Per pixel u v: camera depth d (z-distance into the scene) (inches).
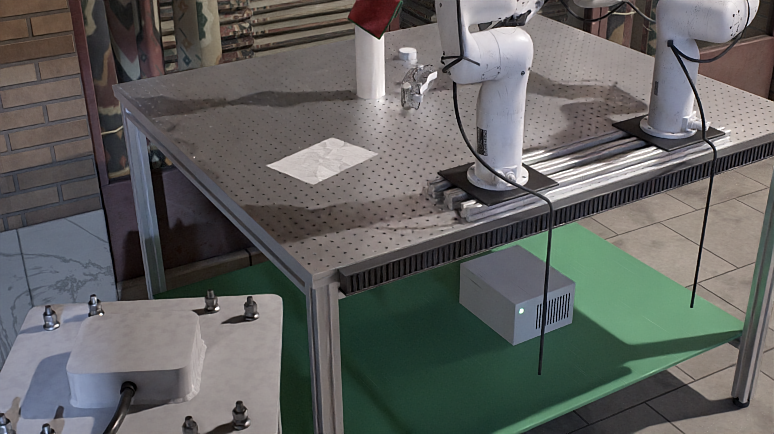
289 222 76.23
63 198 112.91
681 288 114.46
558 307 106.03
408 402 96.42
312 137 91.08
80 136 110.94
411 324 108.48
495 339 105.75
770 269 100.95
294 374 100.64
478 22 73.44
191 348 59.49
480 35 72.77
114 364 58.13
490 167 74.60
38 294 115.68
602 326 107.71
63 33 105.40
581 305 111.49
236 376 60.78
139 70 137.96
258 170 84.78
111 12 134.87
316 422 77.30
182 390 58.49
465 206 75.99
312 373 75.30
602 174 82.07
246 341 64.12
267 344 63.80
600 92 100.65
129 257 121.93
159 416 57.43
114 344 59.96
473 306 109.69
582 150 86.56
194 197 123.02
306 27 183.61
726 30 80.22
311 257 71.38
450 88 102.18
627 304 111.57
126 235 120.51
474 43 71.98
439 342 105.38
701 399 110.91
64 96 108.20
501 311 104.91
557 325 107.15
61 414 57.70
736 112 95.38
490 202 75.71
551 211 75.81
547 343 104.99
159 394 58.41
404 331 107.29
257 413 57.58
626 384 98.73
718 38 80.87
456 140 90.08
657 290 114.14
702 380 114.00
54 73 106.65
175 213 122.61
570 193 80.15
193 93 101.73
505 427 92.94
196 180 88.67
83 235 115.47
